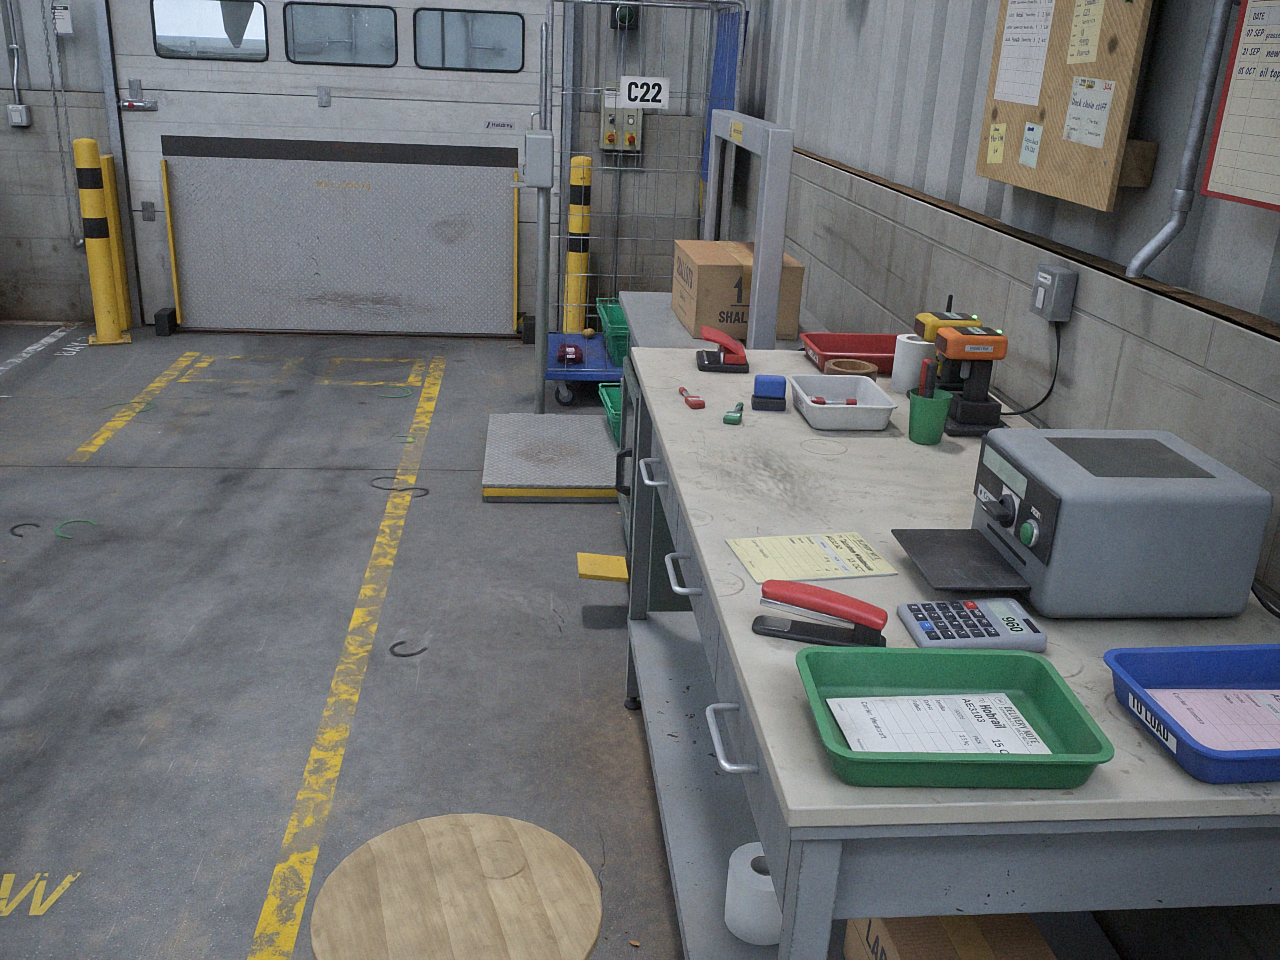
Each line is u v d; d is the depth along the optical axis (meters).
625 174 6.063
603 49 5.906
